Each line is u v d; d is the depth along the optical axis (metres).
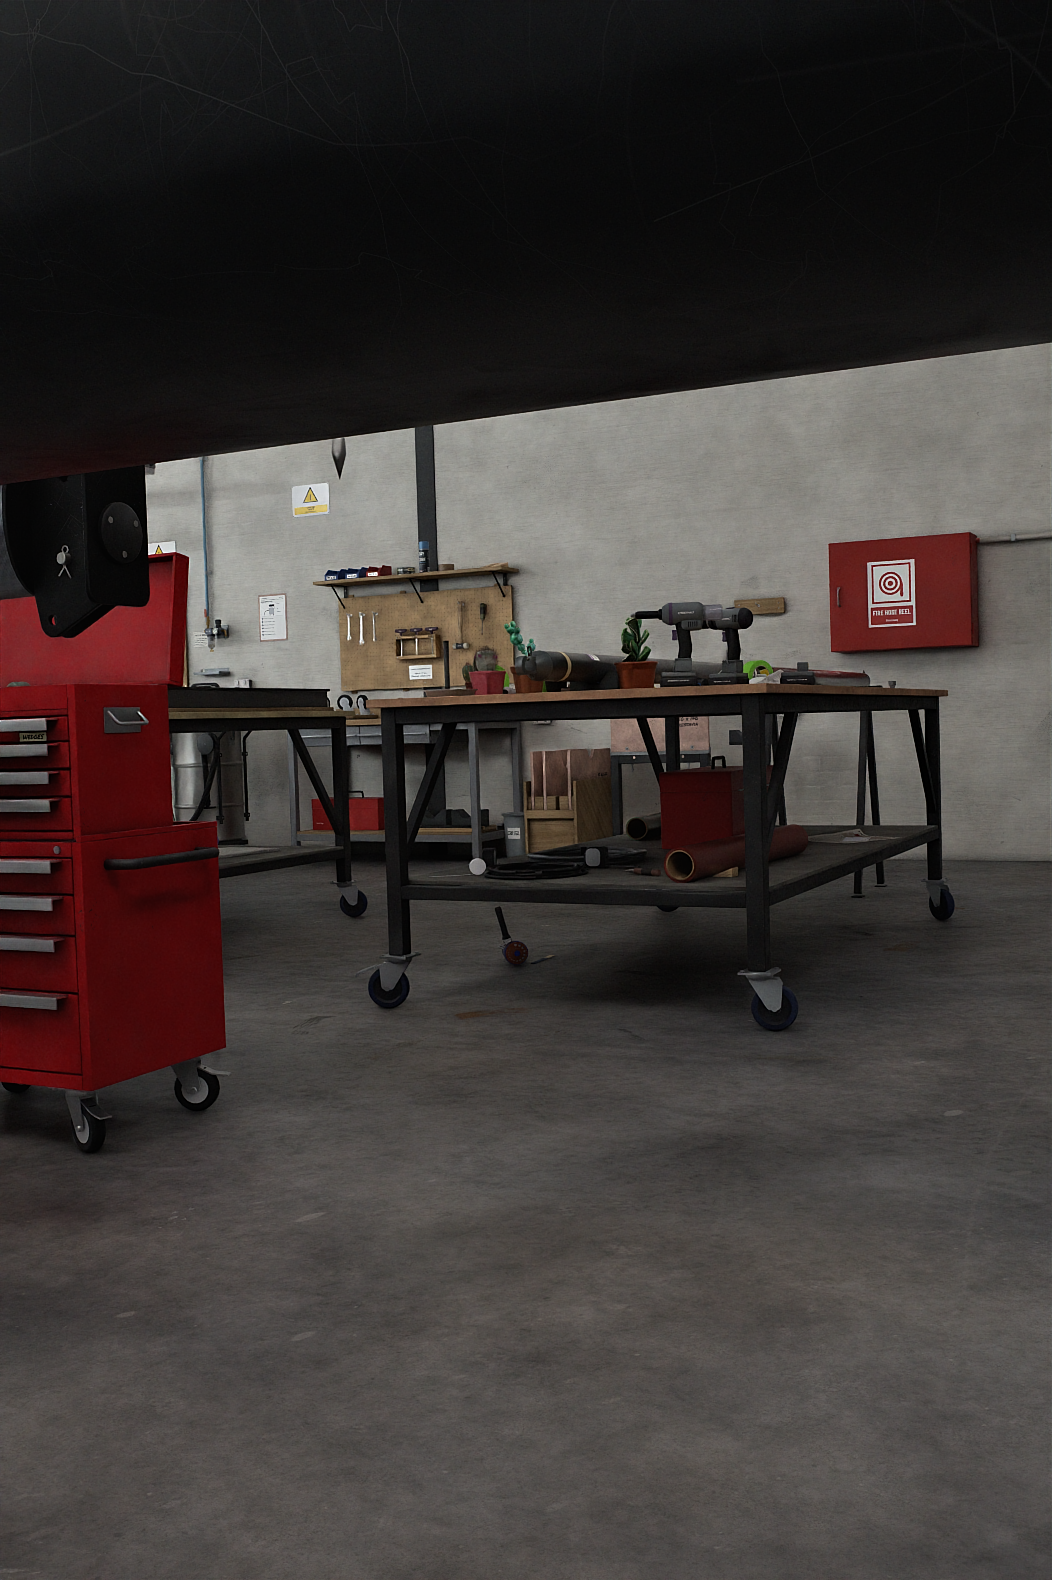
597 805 9.144
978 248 0.309
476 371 0.385
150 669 3.344
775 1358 1.975
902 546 8.387
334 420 0.435
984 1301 2.142
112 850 3.077
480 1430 1.798
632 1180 2.767
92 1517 1.620
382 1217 2.601
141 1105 3.444
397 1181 2.806
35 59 0.326
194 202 0.332
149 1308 2.215
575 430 9.448
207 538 10.736
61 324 0.376
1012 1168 2.762
